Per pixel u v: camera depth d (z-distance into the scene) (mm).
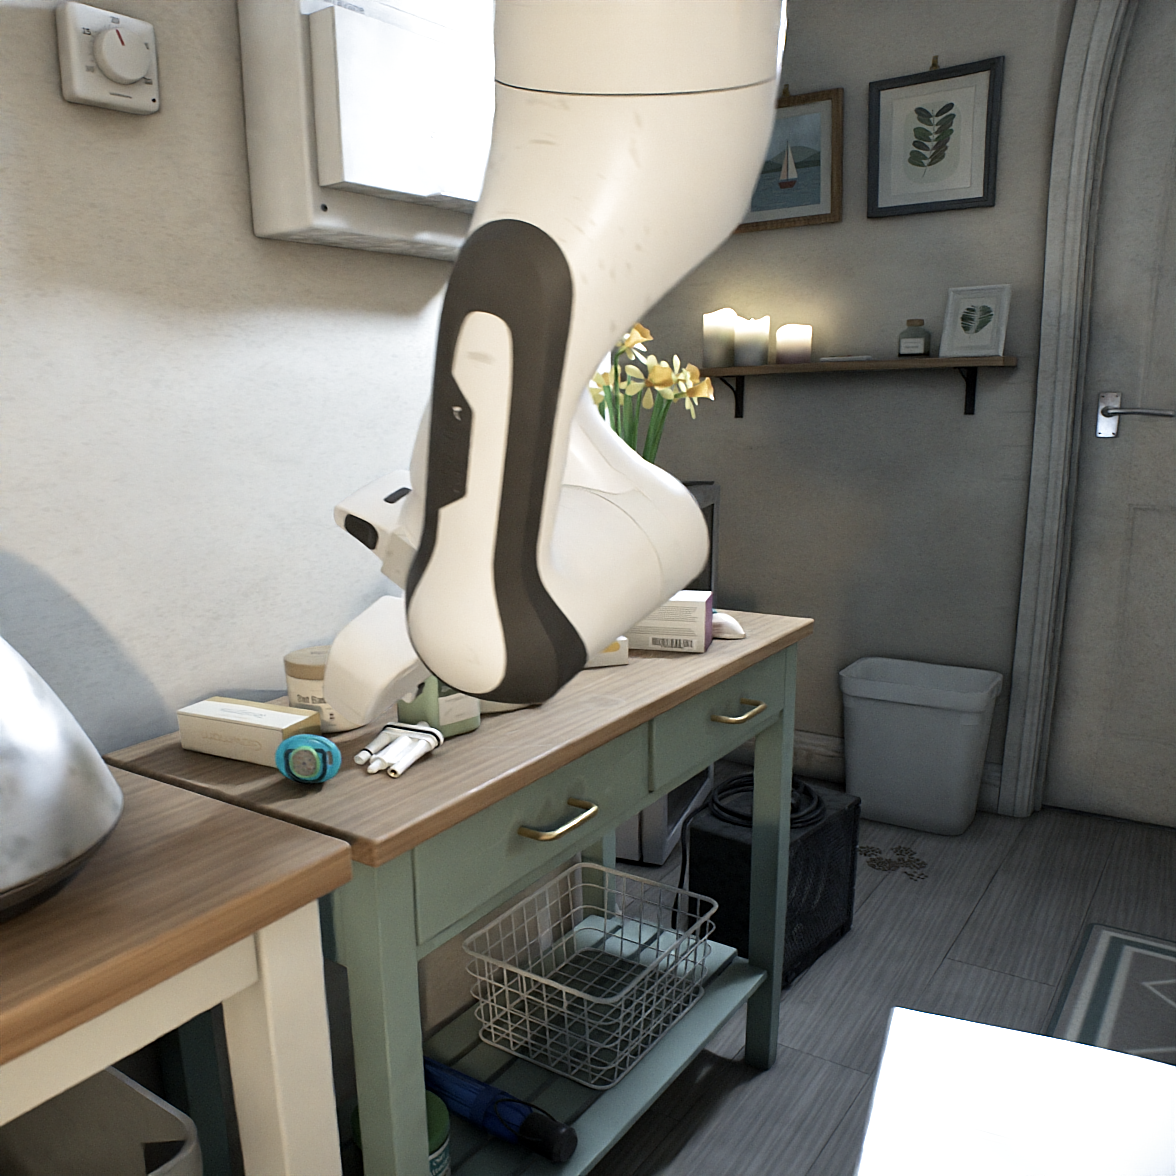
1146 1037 1522
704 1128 1387
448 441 445
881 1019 1611
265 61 938
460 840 818
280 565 1082
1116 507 2157
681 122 364
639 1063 1262
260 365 1028
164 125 908
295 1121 604
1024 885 2018
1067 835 2230
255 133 966
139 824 625
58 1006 451
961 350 2130
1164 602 2143
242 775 853
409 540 616
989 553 2267
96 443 899
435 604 487
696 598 1194
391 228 1031
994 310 2086
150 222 911
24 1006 438
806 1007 1655
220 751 894
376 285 1141
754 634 1277
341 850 583
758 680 1267
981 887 2021
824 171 2285
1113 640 2219
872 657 2449
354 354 1128
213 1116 1020
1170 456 2074
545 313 388
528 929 1572
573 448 524
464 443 437
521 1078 1243
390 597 680
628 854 2169
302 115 927
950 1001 1647
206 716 892
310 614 1126
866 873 2104
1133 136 1992
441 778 828
